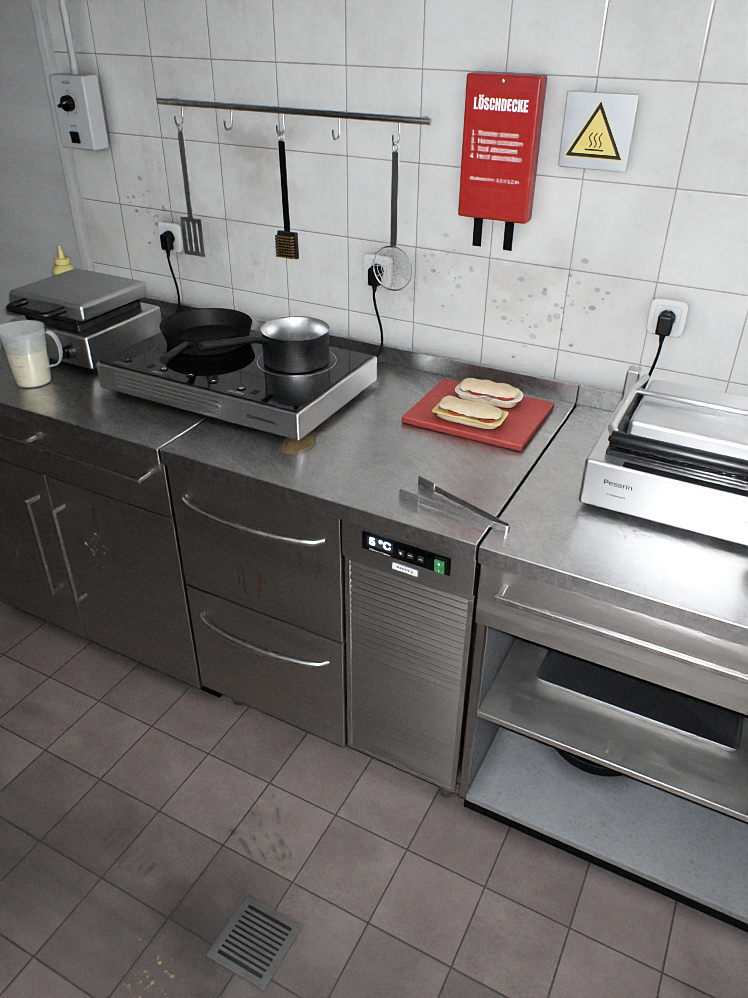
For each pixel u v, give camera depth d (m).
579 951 1.674
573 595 1.404
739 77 1.493
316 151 1.979
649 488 1.447
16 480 2.094
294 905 1.754
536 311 1.908
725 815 1.823
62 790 2.004
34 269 2.822
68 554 2.150
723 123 1.541
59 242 2.696
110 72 2.155
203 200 2.214
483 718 1.724
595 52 1.585
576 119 1.641
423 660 1.691
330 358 1.961
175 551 1.909
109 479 1.895
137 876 1.809
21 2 2.295
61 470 1.972
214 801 1.980
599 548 1.431
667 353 1.808
